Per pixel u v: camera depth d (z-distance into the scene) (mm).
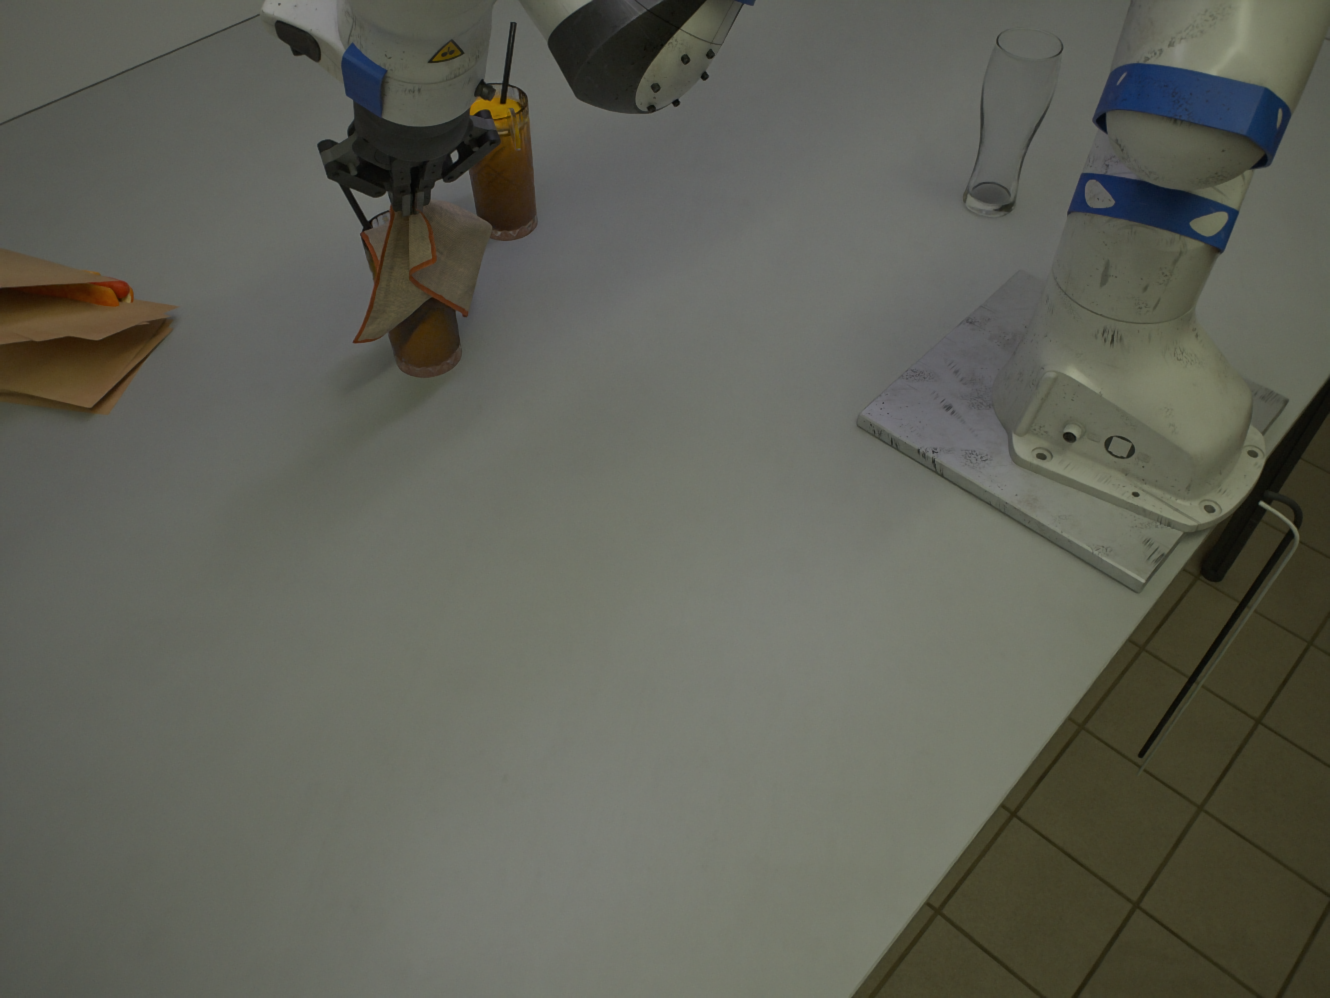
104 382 1000
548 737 786
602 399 1004
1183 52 631
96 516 919
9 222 1179
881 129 1287
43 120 1308
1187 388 856
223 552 894
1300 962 1565
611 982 679
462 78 654
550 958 688
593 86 609
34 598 866
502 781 765
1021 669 820
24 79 1297
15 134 1289
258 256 1140
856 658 827
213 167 1244
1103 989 1542
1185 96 631
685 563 885
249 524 912
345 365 1034
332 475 946
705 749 780
